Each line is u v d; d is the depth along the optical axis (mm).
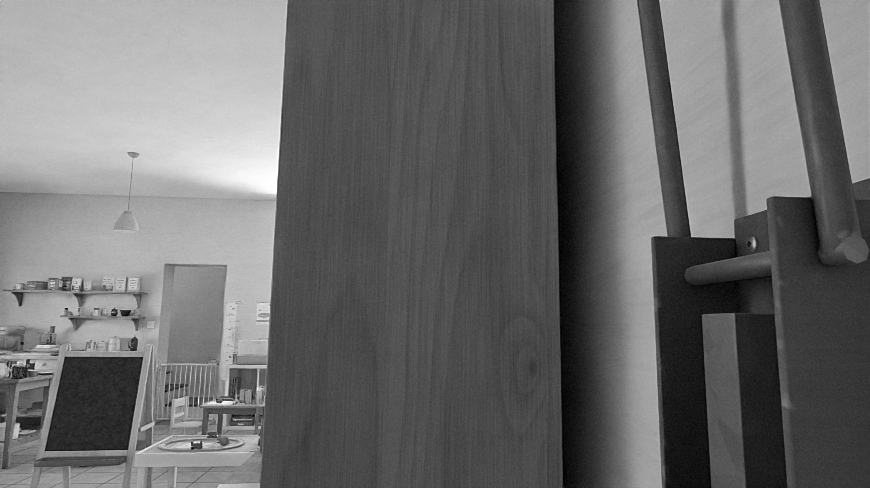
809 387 189
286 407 437
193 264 7547
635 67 432
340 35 485
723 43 317
